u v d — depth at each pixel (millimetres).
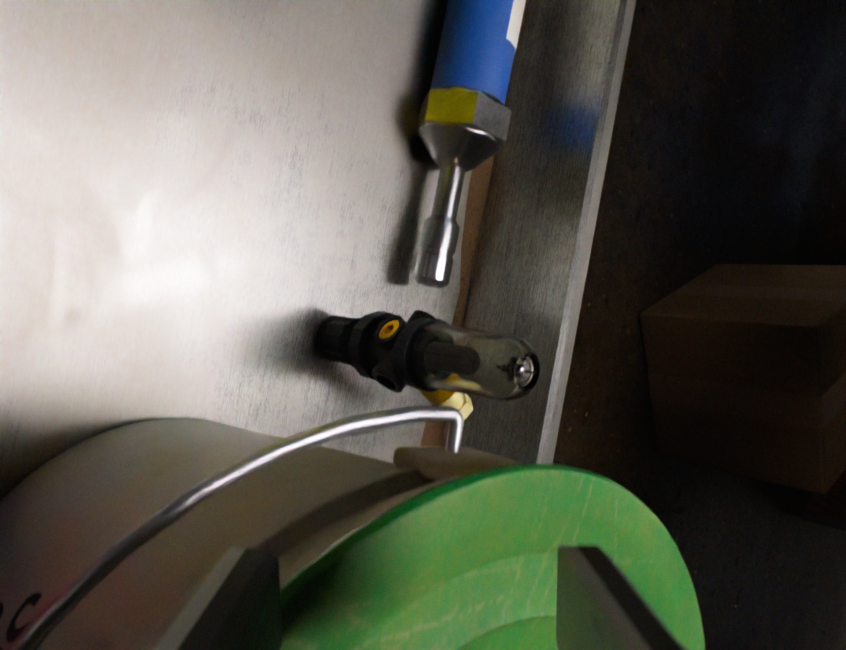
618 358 2163
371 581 158
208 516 216
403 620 169
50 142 320
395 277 459
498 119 432
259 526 199
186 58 356
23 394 324
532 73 487
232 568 120
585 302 2024
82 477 291
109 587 204
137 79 342
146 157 349
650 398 2295
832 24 2934
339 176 423
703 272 2448
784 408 1963
